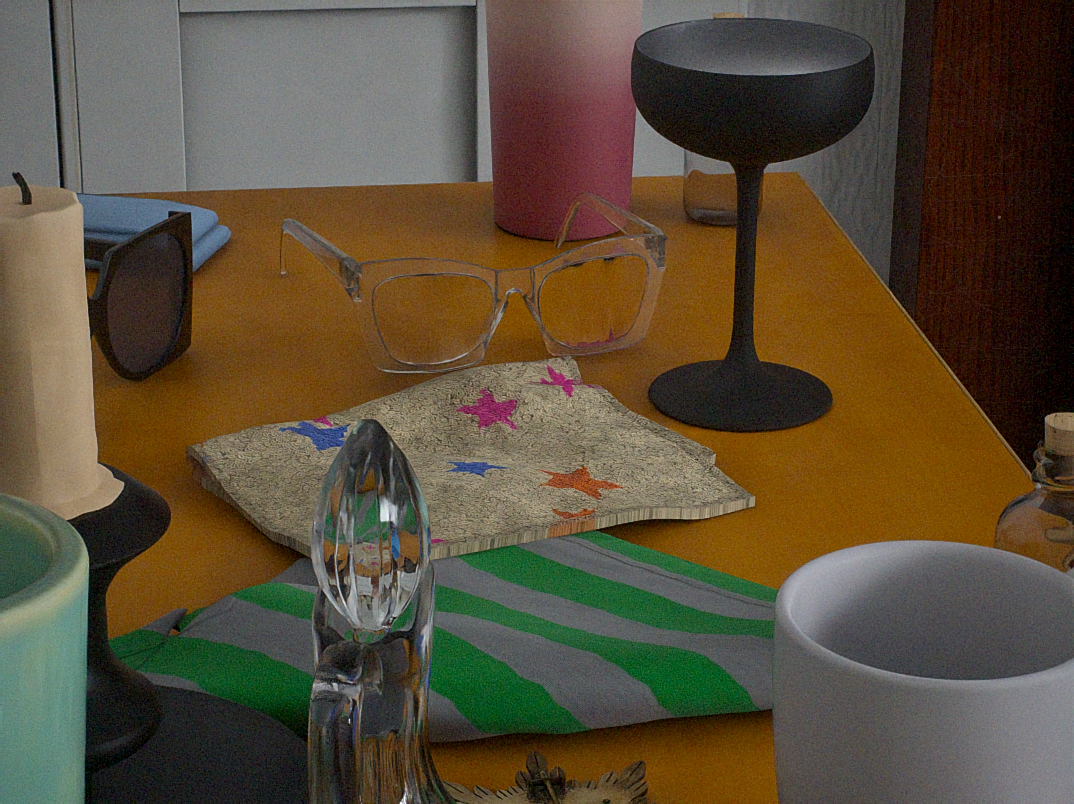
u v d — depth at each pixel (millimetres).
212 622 848
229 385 1093
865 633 714
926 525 967
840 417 1065
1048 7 1830
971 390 1930
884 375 1108
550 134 1248
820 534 960
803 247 1265
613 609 879
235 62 1839
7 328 663
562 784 775
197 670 816
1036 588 698
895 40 1904
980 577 708
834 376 1107
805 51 1070
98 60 1815
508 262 1242
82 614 558
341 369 1111
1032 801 652
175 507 978
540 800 772
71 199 667
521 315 1174
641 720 818
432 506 939
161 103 1831
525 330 1156
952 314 1905
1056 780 655
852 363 1121
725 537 957
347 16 1837
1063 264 1902
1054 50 1842
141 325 1088
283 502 959
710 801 783
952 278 1895
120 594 910
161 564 932
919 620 716
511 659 819
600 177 1261
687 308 1184
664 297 1198
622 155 1267
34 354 666
